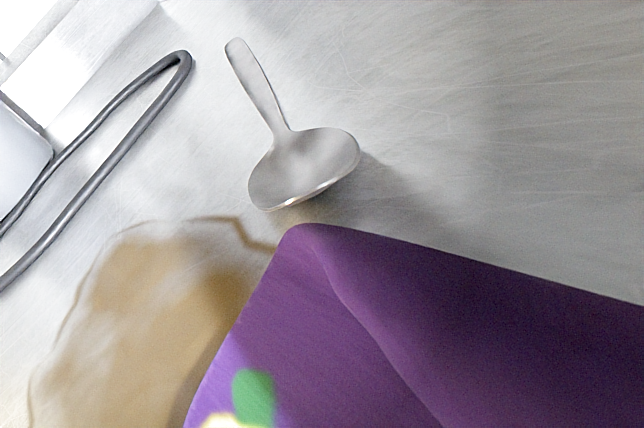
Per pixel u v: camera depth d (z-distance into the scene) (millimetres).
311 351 101
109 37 492
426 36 148
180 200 189
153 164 232
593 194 104
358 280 92
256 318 114
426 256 97
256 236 138
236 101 210
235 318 121
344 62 163
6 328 228
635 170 105
